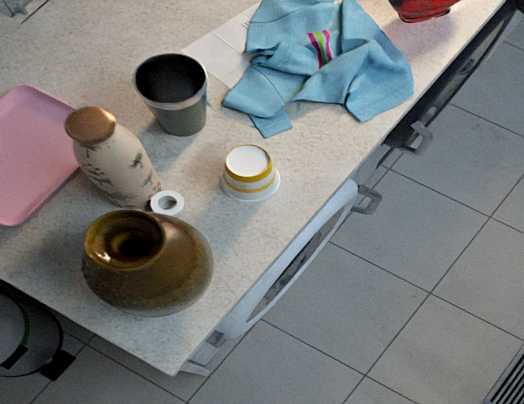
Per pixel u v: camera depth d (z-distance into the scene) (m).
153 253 0.729
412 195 1.939
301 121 1.038
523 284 1.844
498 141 1.995
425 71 1.066
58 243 0.974
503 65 2.086
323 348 1.790
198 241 0.821
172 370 0.909
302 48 1.052
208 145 1.026
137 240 0.933
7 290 1.856
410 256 1.876
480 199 1.932
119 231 0.747
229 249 0.968
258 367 1.775
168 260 0.784
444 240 1.891
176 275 0.787
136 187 0.903
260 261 0.961
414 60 1.074
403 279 1.853
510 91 2.054
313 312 1.824
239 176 0.914
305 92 1.023
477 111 2.031
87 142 0.752
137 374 1.772
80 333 1.812
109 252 0.735
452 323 1.809
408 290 1.842
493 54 2.100
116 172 0.830
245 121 1.039
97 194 1.000
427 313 1.819
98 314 0.937
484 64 2.088
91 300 0.944
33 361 1.664
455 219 1.912
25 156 1.020
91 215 0.989
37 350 1.637
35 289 0.951
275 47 1.046
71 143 1.027
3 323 1.497
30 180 1.006
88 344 1.801
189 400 1.748
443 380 1.758
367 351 1.786
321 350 1.788
